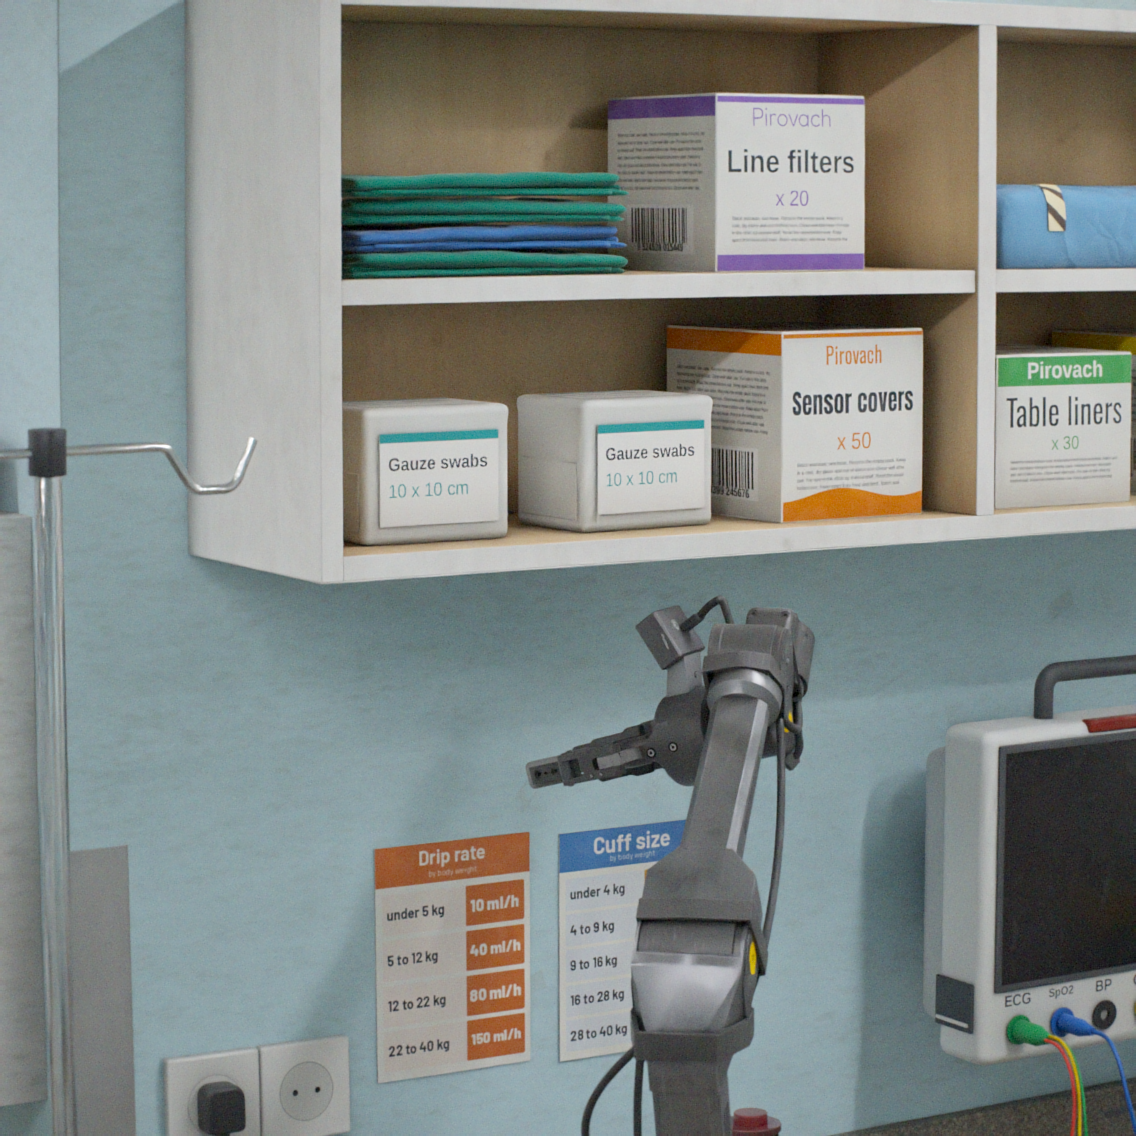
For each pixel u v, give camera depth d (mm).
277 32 2473
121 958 2667
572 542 2571
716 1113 2358
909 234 2829
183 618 2670
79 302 2596
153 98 2611
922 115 2802
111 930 2660
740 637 2536
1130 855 2993
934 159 2792
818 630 2995
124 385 2623
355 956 2782
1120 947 2998
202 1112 2692
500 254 2545
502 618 2824
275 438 2514
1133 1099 3226
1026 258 2804
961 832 2939
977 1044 2938
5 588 2657
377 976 2792
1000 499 2830
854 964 3054
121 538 2635
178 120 2624
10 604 2661
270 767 2724
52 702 2158
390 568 2491
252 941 2730
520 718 2843
